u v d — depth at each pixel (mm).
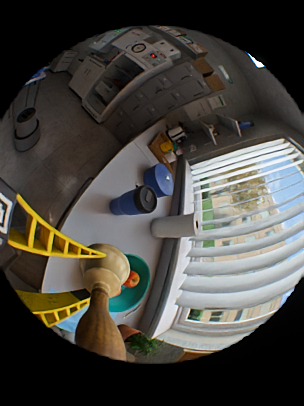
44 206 580
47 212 598
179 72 539
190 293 323
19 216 286
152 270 424
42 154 571
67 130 837
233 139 735
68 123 834
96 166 1206
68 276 148
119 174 420
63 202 777
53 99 457
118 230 353
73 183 911
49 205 632
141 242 426
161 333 140
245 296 124
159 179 509
